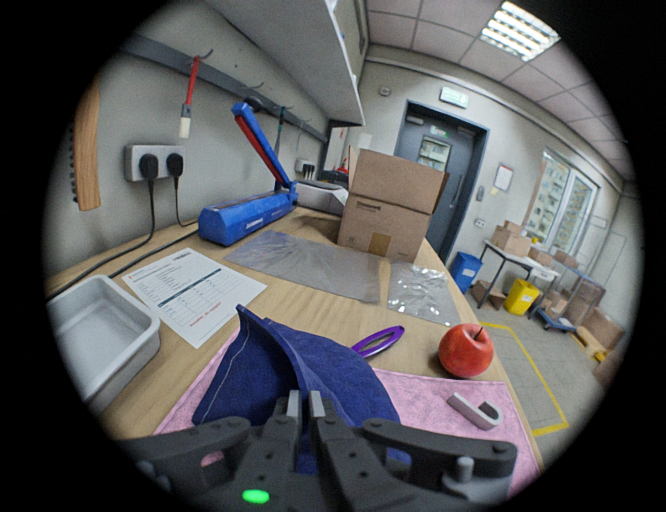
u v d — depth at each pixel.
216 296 0.240
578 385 0.852
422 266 0.508
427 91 1.754
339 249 0.492
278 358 0.132
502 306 2.165
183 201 0.419
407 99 1.840
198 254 0.318
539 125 1.523
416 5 0.870
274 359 0.131
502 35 0.807
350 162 0.457
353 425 0.102
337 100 0.885
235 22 0.272
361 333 0.247
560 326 1.559
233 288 0.266
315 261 0.407
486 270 2.373
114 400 0.072
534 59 0.837
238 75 0.417
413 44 1.453
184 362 0.141
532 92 1.292
